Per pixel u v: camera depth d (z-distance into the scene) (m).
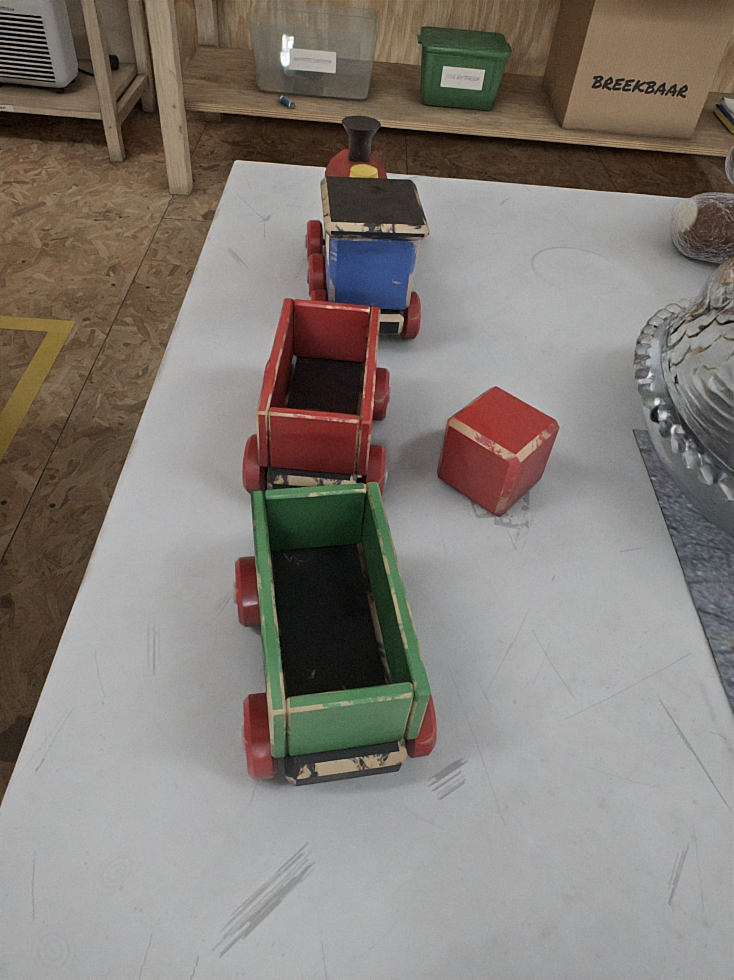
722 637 0.298
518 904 0.224
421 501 0.341
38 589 0.945
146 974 0.205
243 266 0.477
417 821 0.239
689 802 0.251
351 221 0.358
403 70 1.930
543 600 0.306
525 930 0.220
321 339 0.360
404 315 0.414
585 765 0.257
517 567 0.318
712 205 0.501
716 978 0.215
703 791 0.254
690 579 0.319
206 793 0.241
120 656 0.273
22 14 1.703
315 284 0.437
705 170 2.129
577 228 0.554
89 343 1.320
